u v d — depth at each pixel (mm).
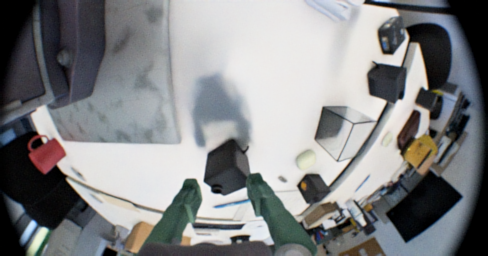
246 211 355
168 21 102
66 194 486
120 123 147
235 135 203
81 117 123
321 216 364
